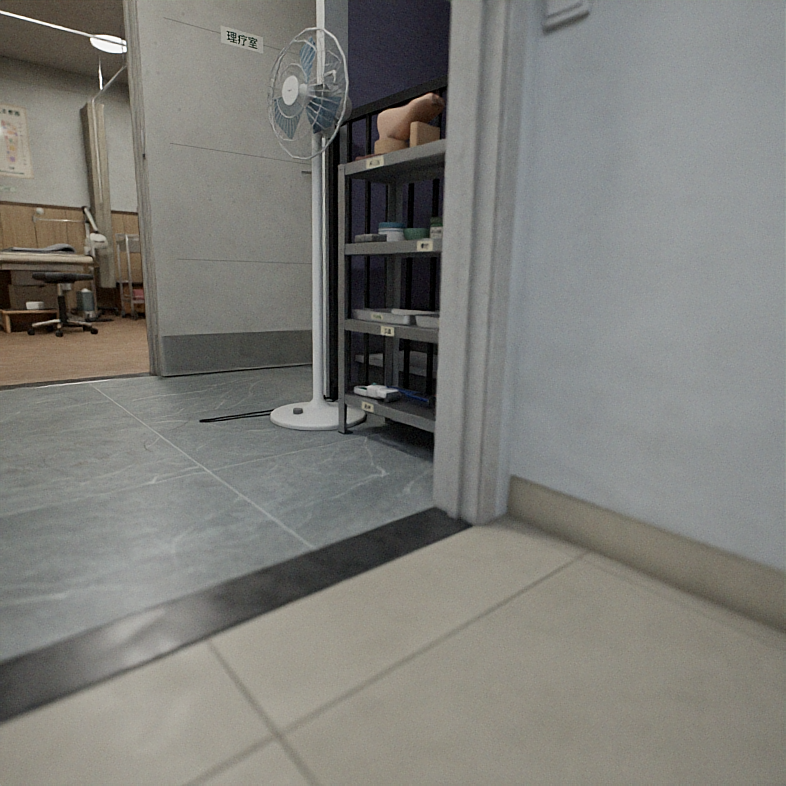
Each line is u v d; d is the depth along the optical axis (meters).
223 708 0.602
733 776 0.530
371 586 0.849
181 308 2.501
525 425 1.064
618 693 0.637
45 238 5.769
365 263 1.874
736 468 0.782
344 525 1.057
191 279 2.502
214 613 0.769
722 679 0.662
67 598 0.798
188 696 0.618
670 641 0.732
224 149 2.478
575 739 0.571
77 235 5.959
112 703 0.605
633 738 0.573
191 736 0.564
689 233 0.791
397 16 2.032
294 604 0.798
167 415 1.846
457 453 1.063
